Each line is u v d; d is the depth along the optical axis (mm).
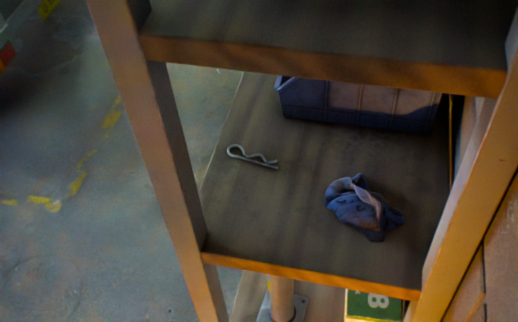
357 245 666
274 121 815
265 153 772
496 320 448
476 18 404
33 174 2466
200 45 406
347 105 771
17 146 2587
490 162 431
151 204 2322
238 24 413
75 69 2950
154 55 424
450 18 405
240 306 1085
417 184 724
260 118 820
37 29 3216
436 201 704
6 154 2556
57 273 2122
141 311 2001
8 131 2657
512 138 406
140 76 444
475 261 554
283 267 652
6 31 2341
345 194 705
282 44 394
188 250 666
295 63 398
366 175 738
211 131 2595
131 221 2269
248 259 660
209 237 683
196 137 2573
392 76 388
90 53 3038
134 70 440
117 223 2265
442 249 541
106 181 2418
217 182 741
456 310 610
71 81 2885
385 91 735
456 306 613
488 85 376
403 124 776
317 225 687
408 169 741
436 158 752
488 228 518
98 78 2892
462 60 373
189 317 1977
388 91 734
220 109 2694
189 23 416
